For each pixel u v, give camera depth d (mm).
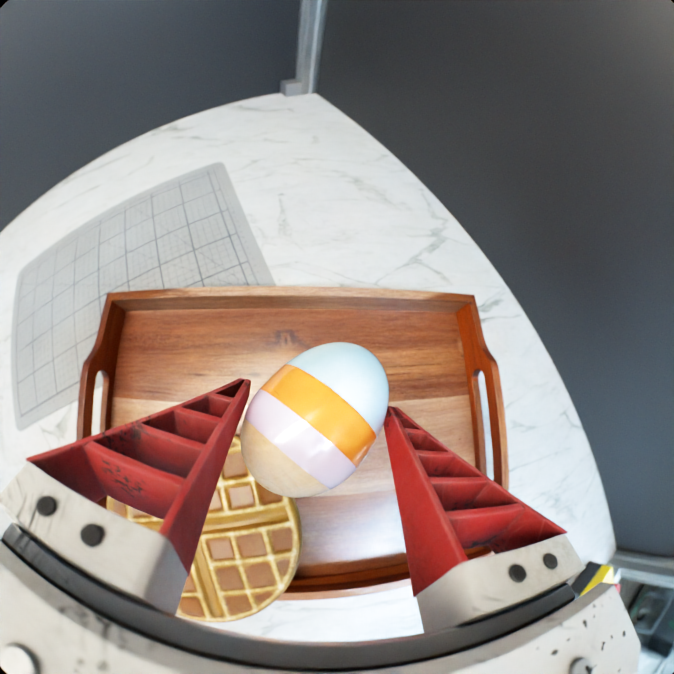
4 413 181
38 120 174
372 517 226
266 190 351
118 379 229
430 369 283
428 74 255
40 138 207
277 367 261
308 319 282
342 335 281
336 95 439
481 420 262
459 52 195
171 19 187
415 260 342
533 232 273
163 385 237
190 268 293
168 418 62
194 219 317
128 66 226
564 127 162
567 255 243
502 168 263
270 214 336
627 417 218
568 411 304
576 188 192
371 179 387
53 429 201
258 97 460
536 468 271
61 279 260
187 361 249
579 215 205
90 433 177
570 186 197
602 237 190
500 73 178
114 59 193
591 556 225
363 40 286
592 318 241
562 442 287
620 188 144
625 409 220
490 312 334
